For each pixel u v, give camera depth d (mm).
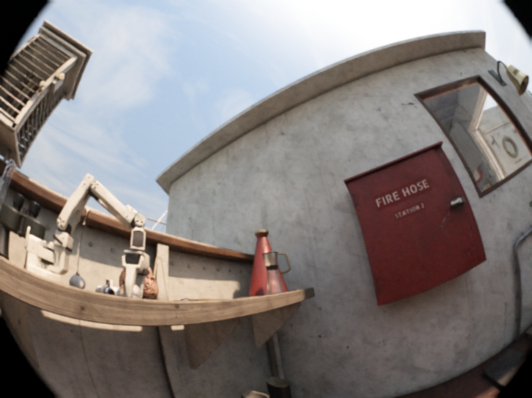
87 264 371
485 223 589
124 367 290
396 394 473
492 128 1166
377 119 1185
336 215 1132
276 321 815
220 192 1774
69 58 238
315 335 911
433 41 888
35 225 166
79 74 351
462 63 822
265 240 970
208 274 840
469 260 477
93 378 158
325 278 1027
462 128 1618
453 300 575
